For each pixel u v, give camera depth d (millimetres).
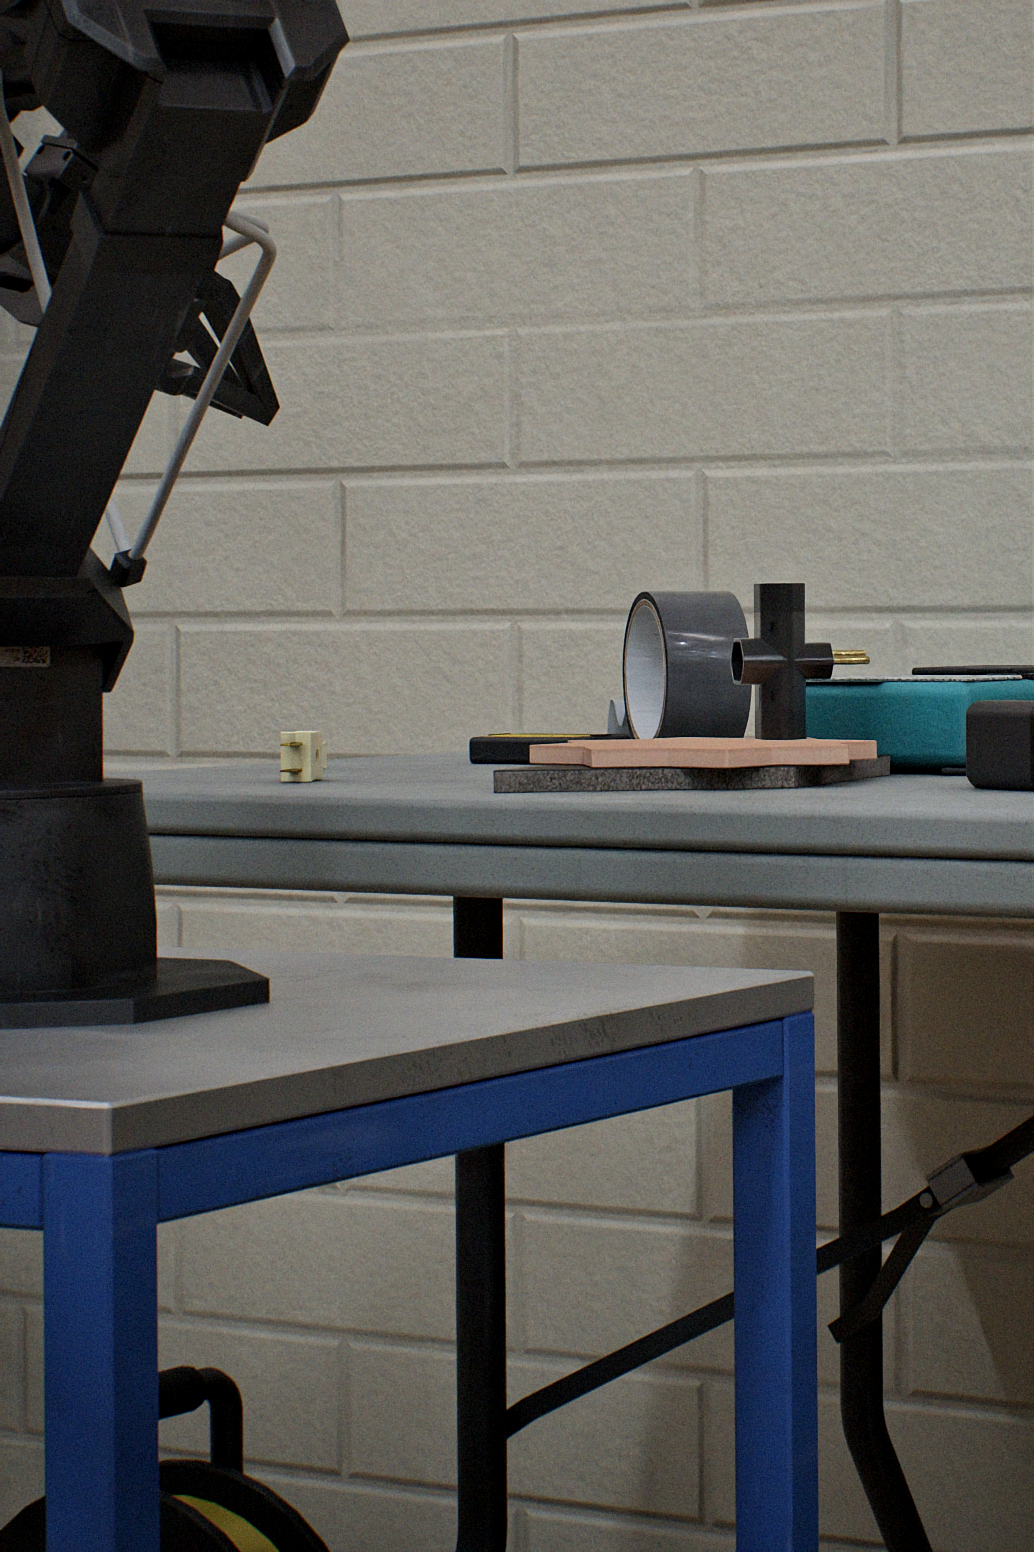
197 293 1636
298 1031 1414
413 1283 2849
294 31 1333
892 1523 2401
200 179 1345
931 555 2630
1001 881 1688
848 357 2663
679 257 2733
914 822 1707
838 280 2667
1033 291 2591
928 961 2630
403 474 2855
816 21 2677
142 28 1304
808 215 2679
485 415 2818
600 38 2767
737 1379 1616
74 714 1530
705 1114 2720
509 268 2807
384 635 2863
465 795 1839
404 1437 2852
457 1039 1390
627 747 1881
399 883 1853
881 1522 2404
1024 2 2594
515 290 2804
